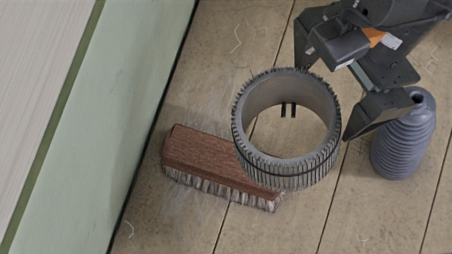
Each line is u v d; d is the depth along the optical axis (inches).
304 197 62.78
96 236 58.09
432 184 63.09
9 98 37.32
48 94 41.78
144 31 55.25
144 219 62.30
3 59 35.57
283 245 61.84
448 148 63.83
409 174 62.94
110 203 59.24
